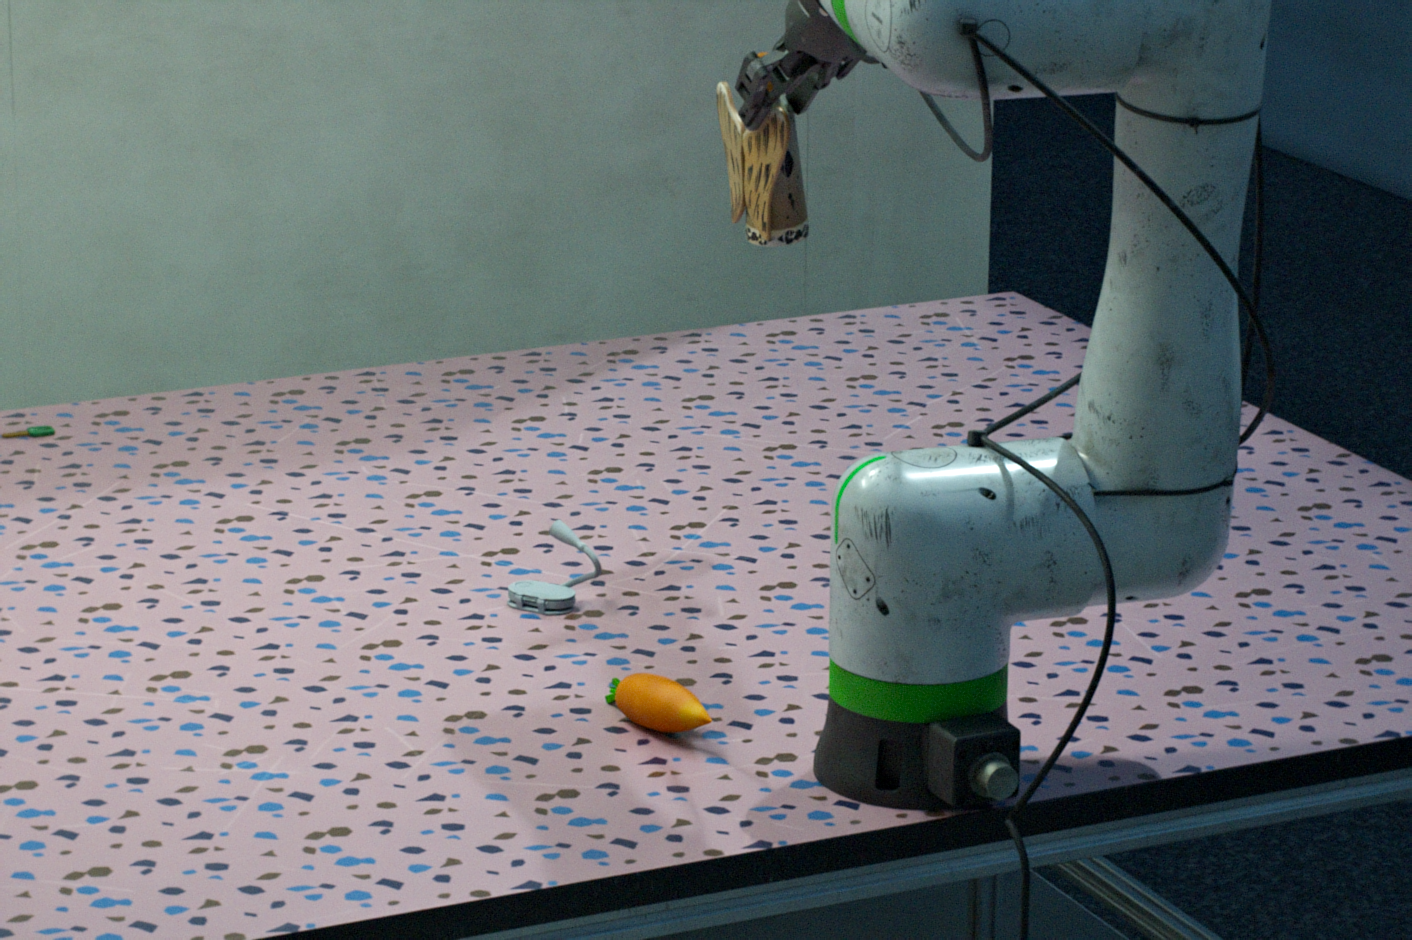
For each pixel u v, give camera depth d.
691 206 4.635
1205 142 2.956
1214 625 3.457
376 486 3.807
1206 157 2.962
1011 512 3.029
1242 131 2.967
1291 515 3.743
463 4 4.447
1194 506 3.066
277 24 4.362
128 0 4.284
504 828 3.021
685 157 4.615
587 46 4.524
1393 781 3.243
